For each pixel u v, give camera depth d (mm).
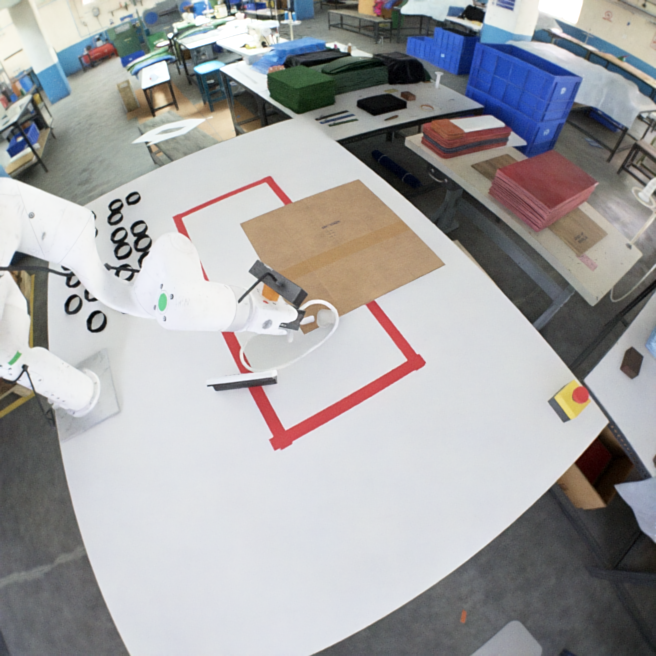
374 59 1777
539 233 1159
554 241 1138
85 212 345
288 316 564
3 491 1321
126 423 679
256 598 504
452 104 1749
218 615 483
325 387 719
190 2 5272
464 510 578
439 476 616
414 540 556
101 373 730
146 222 1020
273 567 536
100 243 985
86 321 795
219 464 638
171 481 617
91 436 660
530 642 979
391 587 512
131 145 3114
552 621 1018
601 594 1037
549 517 1282
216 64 3034
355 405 697
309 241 930
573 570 1131
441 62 4018
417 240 925
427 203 2354
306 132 1268
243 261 905
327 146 1201
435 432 662
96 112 3965
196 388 722
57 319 832
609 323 1615
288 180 1090
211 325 456
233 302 475
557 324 1812
